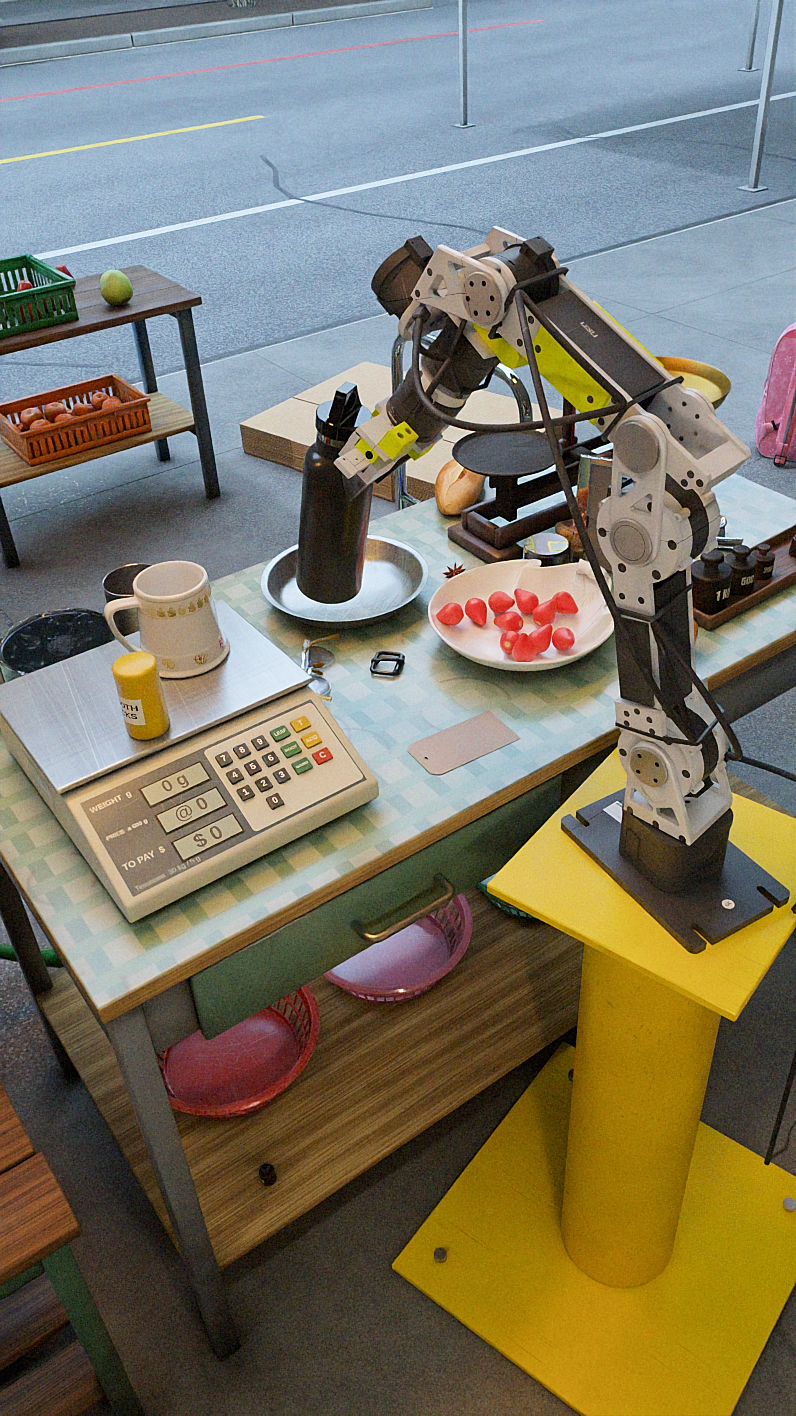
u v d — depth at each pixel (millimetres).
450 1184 1682
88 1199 1687
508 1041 1623
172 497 3526
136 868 1081
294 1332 1523
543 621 1435
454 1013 1665
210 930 1079
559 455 822
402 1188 1680
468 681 1381
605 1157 1365
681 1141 1339
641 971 1048
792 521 1664
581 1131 1385
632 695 1020
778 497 1725
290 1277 1582
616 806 1200
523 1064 1841
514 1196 1650
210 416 4023
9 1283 1126
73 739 1165
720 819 1086
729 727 943
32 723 1190
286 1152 1499
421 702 1351
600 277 5098
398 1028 1648
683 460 867
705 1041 1228
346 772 1185
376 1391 1461
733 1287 1534
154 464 3724
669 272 5114
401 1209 1654
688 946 1050
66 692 1232
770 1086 1790
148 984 1034
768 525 1658
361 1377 1475
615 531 936
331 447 1104
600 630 1402
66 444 3216
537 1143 1715
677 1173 1388
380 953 1757
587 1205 1455
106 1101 1572
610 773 1258
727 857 1134
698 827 1063
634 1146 1327
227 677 1242
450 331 978
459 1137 1742
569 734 1291
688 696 1056
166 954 1057
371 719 1329
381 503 3435
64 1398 1339
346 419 1096
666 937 1068
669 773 1030
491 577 1515
